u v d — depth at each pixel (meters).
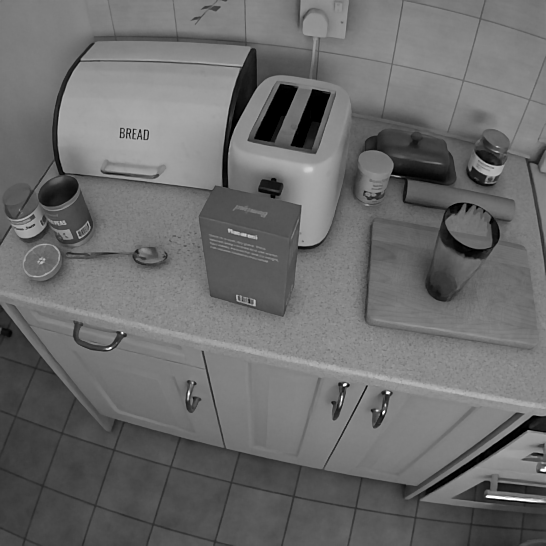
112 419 1.593
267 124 0.785
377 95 0.975
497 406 0.703
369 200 0.877
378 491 1.471
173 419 1.293
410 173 0.919
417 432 0.964
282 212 0.633
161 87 0.843
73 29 0.993
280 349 0.742
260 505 1.463
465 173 0.941
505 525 1.372
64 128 0.883
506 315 0.739
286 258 0.645
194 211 0.891
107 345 0.879
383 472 1.283
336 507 1.450
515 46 0.767
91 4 0.918
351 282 0.803
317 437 1.125
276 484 1.498
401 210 0.885
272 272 0.681
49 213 0.779
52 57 1.075
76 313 0.790
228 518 1.442
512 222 0.871
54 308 0.797
